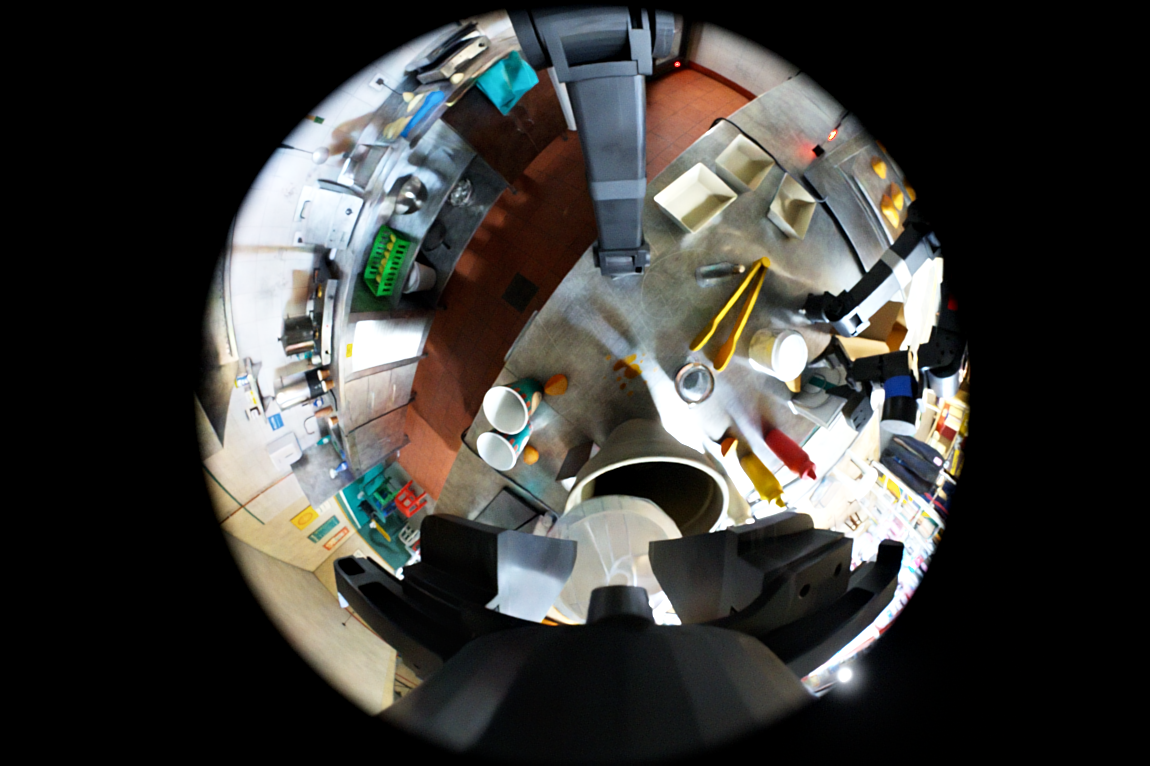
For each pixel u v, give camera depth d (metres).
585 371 0.422
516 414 0.414
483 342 1.451
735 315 0.326
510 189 0.976
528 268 1.223
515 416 0.407
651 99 0.549
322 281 0.449
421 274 1.045
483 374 1.535
